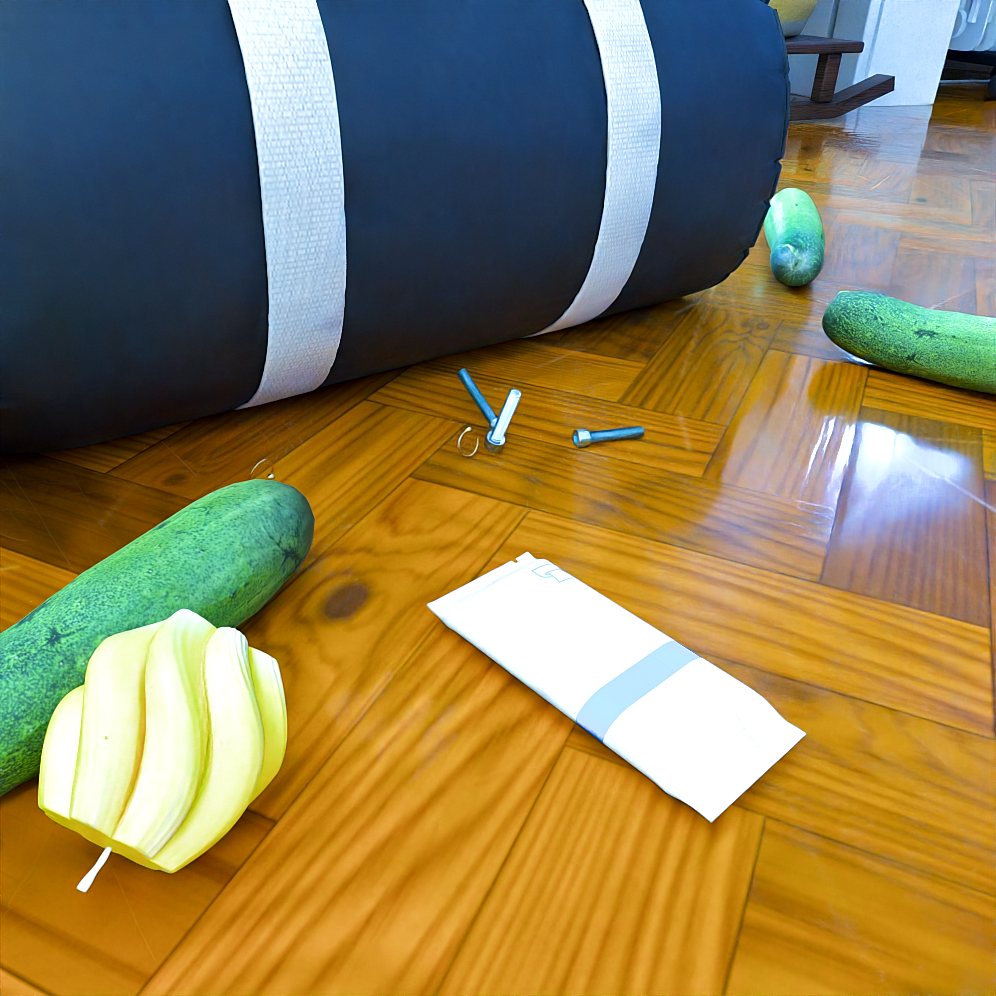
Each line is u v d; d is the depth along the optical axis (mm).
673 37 469
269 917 224
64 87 308
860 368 546
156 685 215
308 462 423
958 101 1713
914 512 403
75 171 314
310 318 401
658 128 472
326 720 282
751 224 569
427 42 388
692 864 241
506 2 413
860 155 1177
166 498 392
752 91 508
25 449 388
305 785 260
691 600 341
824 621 333
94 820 205
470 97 401
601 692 277
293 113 355
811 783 267
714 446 451
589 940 222
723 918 228
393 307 428
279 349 404
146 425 407
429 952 218
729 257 580
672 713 270
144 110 323
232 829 246
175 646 224
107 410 376
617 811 256
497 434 430
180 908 225
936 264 747
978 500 414
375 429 455
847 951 221
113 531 368
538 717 286
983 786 268
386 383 504
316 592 338
